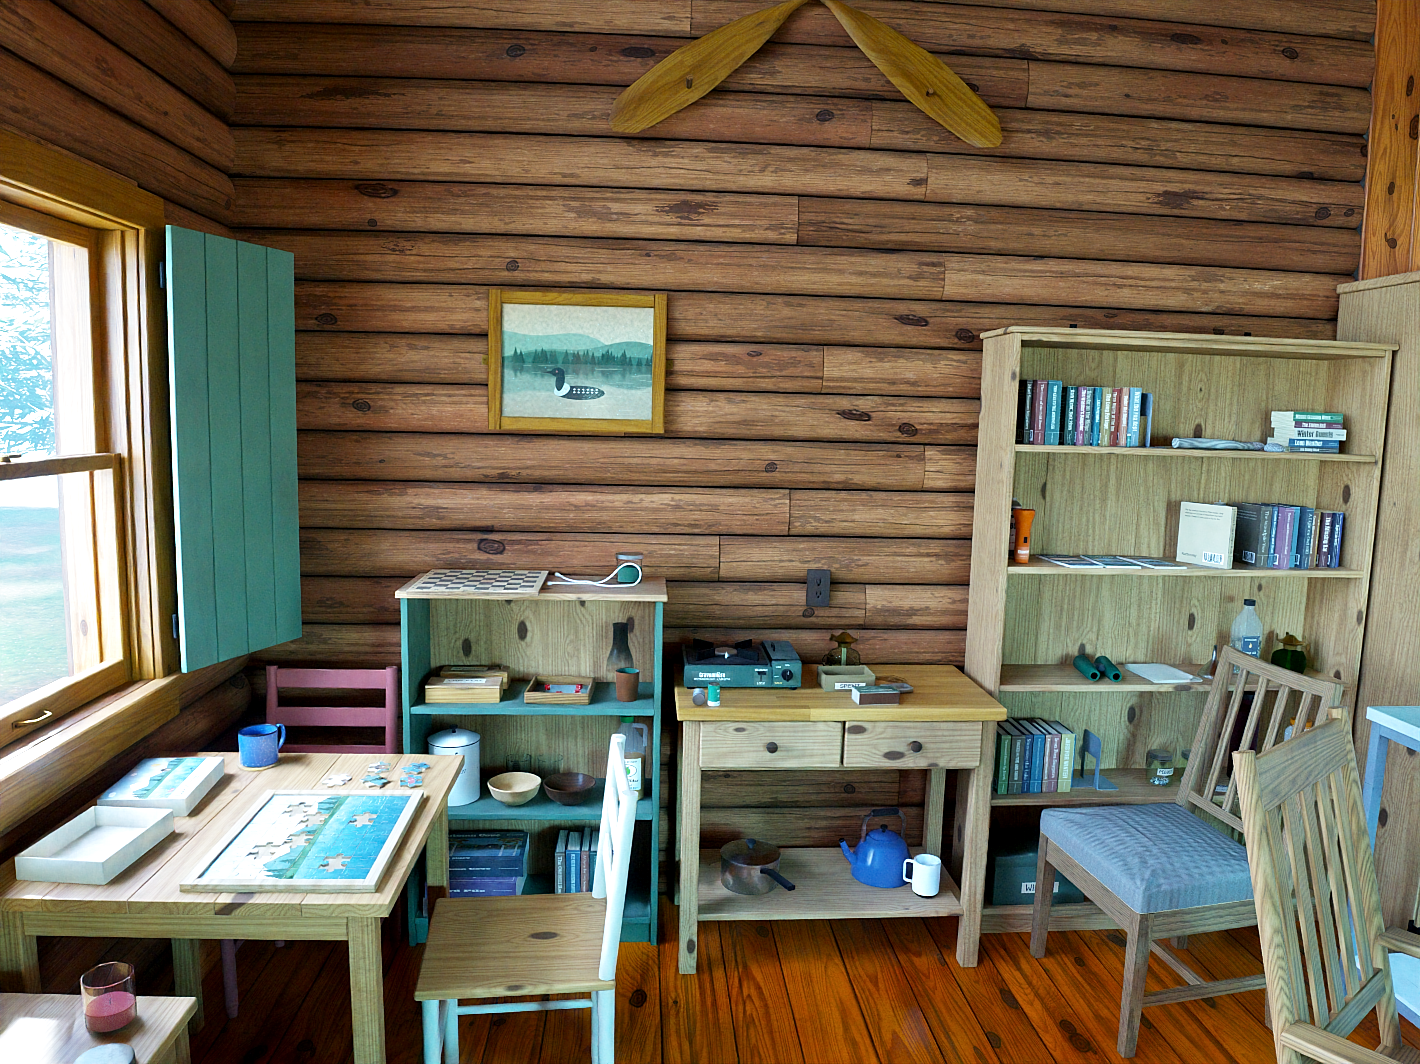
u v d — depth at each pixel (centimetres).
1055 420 286.3
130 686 234.1
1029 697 319.1
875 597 316.2
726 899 285.1
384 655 306.3
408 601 274.6
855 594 315.6
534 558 306.0
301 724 278.3
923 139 299.6
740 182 297.5
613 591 280.4
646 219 295.6
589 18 287.7
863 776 324.0
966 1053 243.5
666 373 302.3
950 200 303.9
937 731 270.9
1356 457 290.3
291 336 273.2
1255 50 302.1
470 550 304.2
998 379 290.4
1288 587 320.9
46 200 192.1
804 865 308.2
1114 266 309.1
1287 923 157.8
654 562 309.0
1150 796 299.9
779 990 270.1
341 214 289.5
